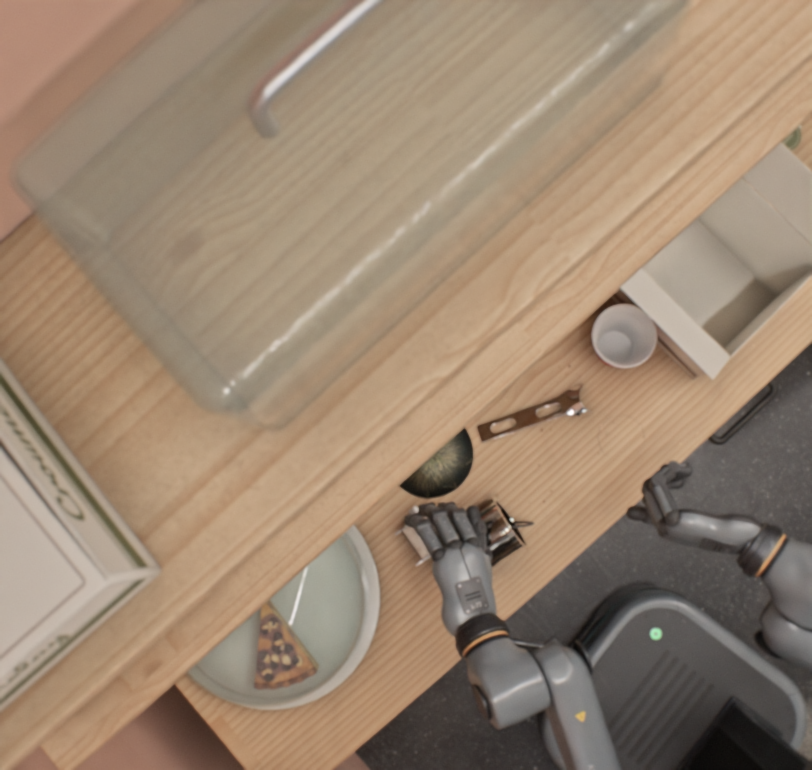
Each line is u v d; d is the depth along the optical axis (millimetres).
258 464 573
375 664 1312
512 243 575
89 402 585
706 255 1334
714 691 1892
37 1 458
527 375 1338
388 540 1328
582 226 573
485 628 1126
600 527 1308
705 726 1886
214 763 1518
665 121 576
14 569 484
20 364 591
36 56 490
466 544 1183
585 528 1310
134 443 580
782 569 1070
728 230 1281
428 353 572
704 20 580
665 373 1323
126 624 569
